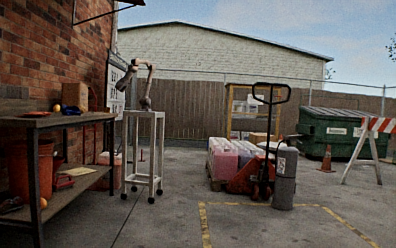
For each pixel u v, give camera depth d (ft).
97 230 6.203
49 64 7.433
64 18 8.041
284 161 8.084
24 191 4.796
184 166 13.994
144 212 7.566
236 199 9.114
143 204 8.198
